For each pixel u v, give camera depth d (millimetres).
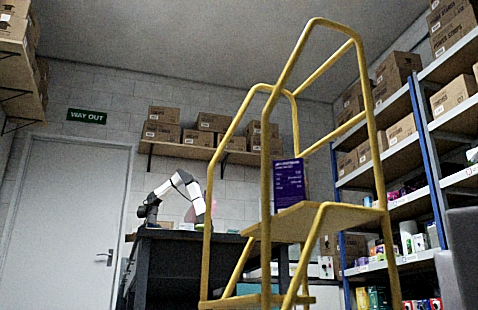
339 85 4523
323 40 3809
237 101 4501
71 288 3366
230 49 3931
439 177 2472
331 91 4638
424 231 2868
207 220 1432
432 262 2854
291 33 3717
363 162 3314
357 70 4257
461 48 2483
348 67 4208
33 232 3447
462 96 2380
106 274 3487
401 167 3278
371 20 3561
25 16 2654
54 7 3410
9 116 3348
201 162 4080
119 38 3778
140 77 4256
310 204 1110
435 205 2459
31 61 2848
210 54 4003
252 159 4068
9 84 2911
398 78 3077
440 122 2506
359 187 3751
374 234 3766
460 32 2532
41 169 3669
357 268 3172
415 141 2816
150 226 1874
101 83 4096
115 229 3654
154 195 2356
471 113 2446
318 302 3260
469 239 959
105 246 3573
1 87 2942
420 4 3384
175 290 2452
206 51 3959
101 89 4070
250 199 4080
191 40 3806
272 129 4188
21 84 2911
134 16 3510
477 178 2376
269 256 974
